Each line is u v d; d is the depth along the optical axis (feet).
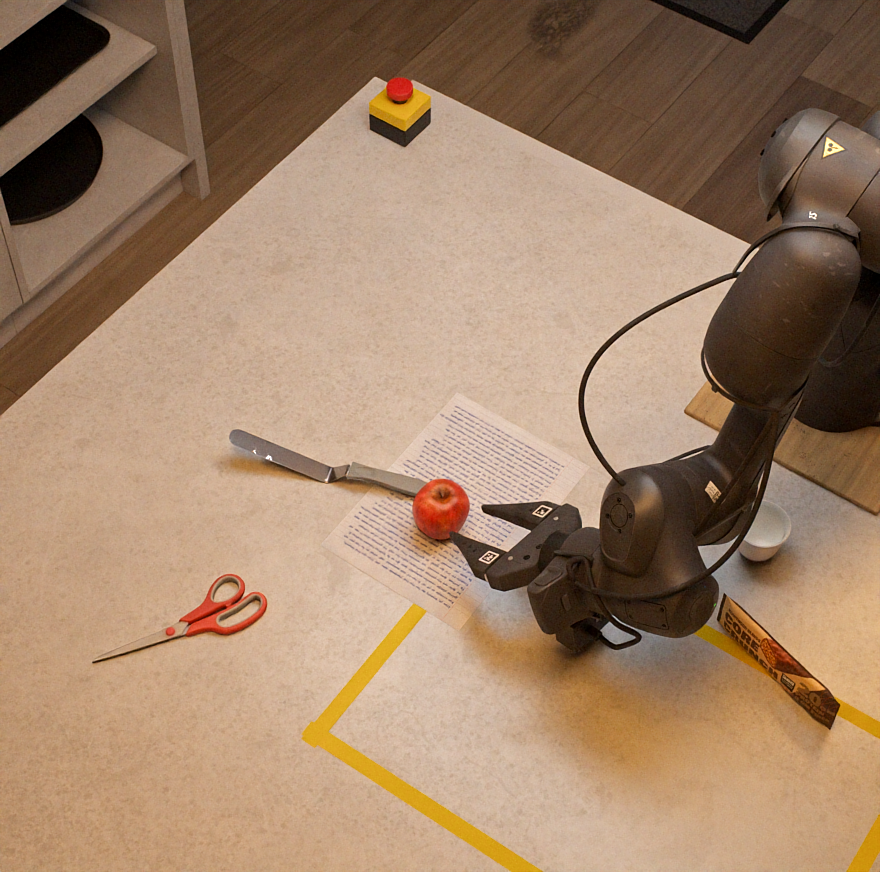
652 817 5.999
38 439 6.983
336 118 8.229
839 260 5.054
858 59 12.338
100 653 6.365
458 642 6.426
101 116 11.134
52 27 10.341
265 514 6.773
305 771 6.082
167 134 10.886
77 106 9.923
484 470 6.928
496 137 8.168
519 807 6.013
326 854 5.889
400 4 12.624
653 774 6.102
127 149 10.945
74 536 6.690
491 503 6.826
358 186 7.941
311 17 12.510
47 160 10.843
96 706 6.227
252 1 12.611
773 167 5.241
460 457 6.966
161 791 6.023
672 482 5.682
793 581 6.626
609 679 6.340
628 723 6.227
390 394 7.168
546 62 12.248
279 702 6.252
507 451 6.991
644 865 5.887
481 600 6.541
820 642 6.457
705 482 5.778
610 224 7.819
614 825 5.977
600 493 6.870
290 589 6.557
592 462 6.967
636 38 12.435
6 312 10.068
